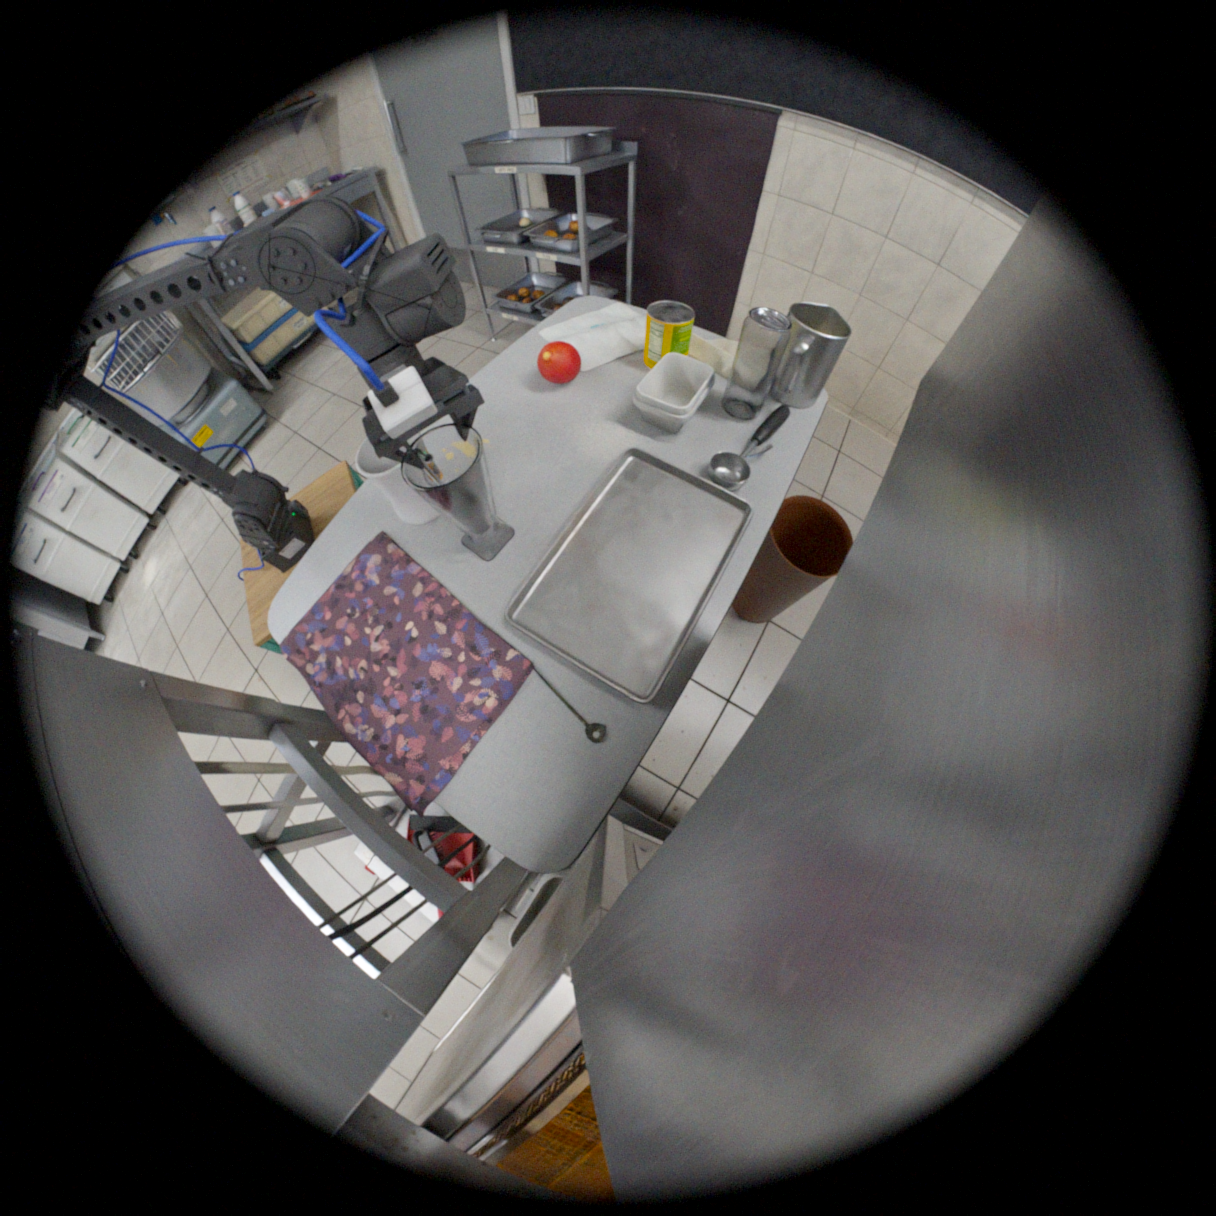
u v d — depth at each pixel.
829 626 0.165
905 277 0.881
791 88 0.504
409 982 0.181
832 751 0.103
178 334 0.983
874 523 0.169
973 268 0.693
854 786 0.082
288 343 1.646
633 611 0.451
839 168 0.686
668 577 0.465
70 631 0.906
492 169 0.843
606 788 0.388
